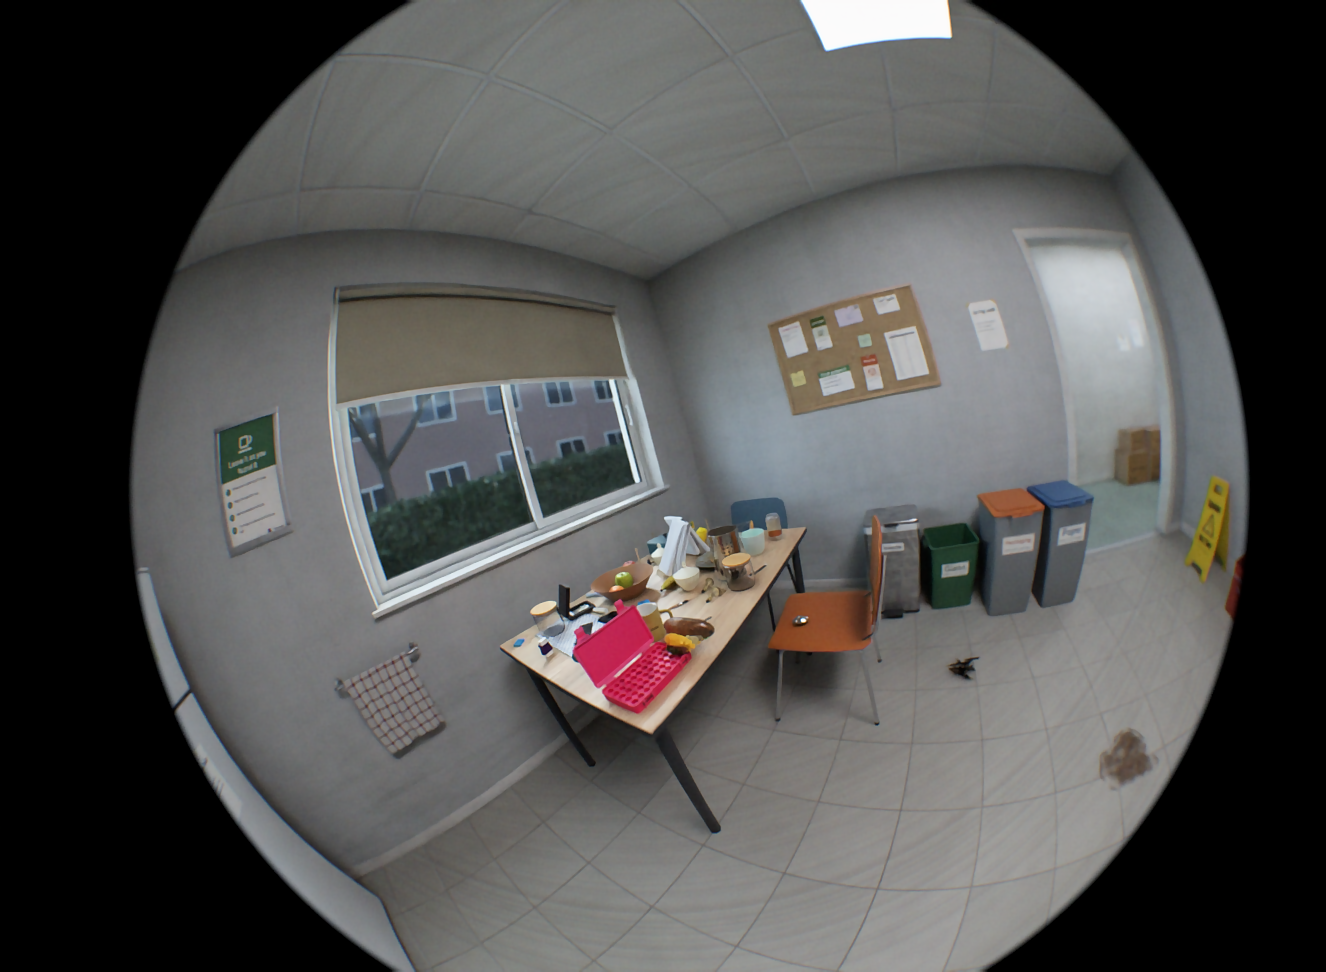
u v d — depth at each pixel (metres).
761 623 2.019
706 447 2.465
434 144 0.442
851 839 0.514
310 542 0.561
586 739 1.269
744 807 0.779
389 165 0.392
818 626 1.154
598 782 0.988
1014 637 0.939
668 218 1.549
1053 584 0.905
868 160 1.004
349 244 0.559
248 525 0.329
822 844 0.536
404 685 0.709
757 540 1.298
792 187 1.339
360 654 0.638
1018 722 0.554
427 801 0.593
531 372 1.486
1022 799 0.273
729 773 0.958
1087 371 1.350
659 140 0.883
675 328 2.328
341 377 0.697
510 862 0.514
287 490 0.493
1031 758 0.381
